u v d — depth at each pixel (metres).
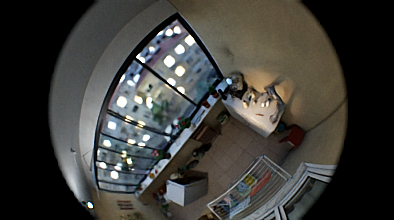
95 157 0.709
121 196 1.219
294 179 0.403
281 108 0.580
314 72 0.250
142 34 0.608
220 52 1.049
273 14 0.208
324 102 0.252
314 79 0.284
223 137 2.088
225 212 0.992
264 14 0.260
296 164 0.562
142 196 1.804
